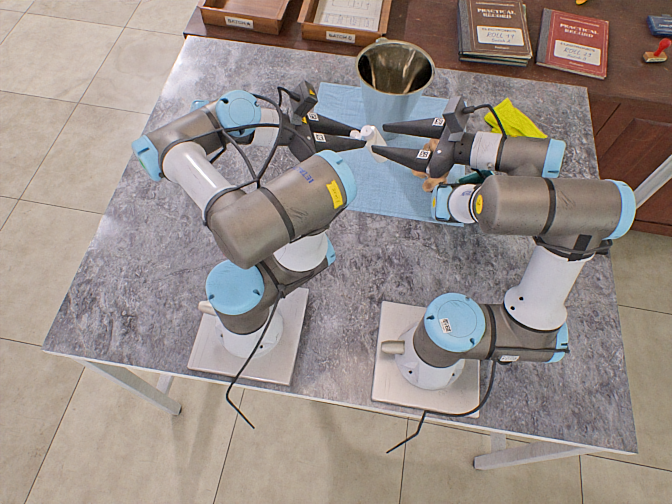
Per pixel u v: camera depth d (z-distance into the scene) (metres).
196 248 0.991
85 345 0.887
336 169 0.541
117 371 1.109
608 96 1.372
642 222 1.895
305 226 0.541
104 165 2.132
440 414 0.792
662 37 1.496
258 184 0.565
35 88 2.352
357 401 0.848
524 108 1.207
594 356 0.898
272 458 1.565
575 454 0.986
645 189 0.834
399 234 1.019
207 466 1.549
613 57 1.446
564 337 0.696
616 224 0.551
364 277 0.967
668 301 1.871
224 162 1.102
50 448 1.565
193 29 1.465
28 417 1.610
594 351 0.903
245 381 0.861
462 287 0.961
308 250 0.676
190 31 1.460
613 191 0.550
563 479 1.554
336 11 1.509
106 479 1.524
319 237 0.645
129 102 2.321
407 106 1.011
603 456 1.591
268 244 0.519
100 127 2.239
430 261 0.989
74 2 2.682
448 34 1.480
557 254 0.594
